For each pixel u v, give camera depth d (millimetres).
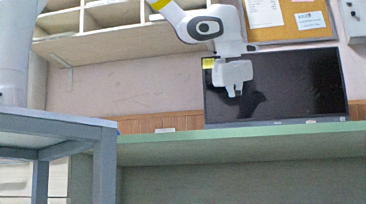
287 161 1455
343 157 1366
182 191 1595
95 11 1757
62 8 1994
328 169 1386
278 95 1454
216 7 1207
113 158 876
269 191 1460
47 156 1123
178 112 1796
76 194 1328
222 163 1555
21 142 1085
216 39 1244
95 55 1918
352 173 1345
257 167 1497
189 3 1648
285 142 1136
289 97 1435
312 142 1123
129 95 1920
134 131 1863
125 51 1860
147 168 1672
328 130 987
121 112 1918
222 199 1525
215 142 1166
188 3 1648
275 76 1471
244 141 1140
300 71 1435
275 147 1214
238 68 1278
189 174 1598
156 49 1824
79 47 1832
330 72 1387
